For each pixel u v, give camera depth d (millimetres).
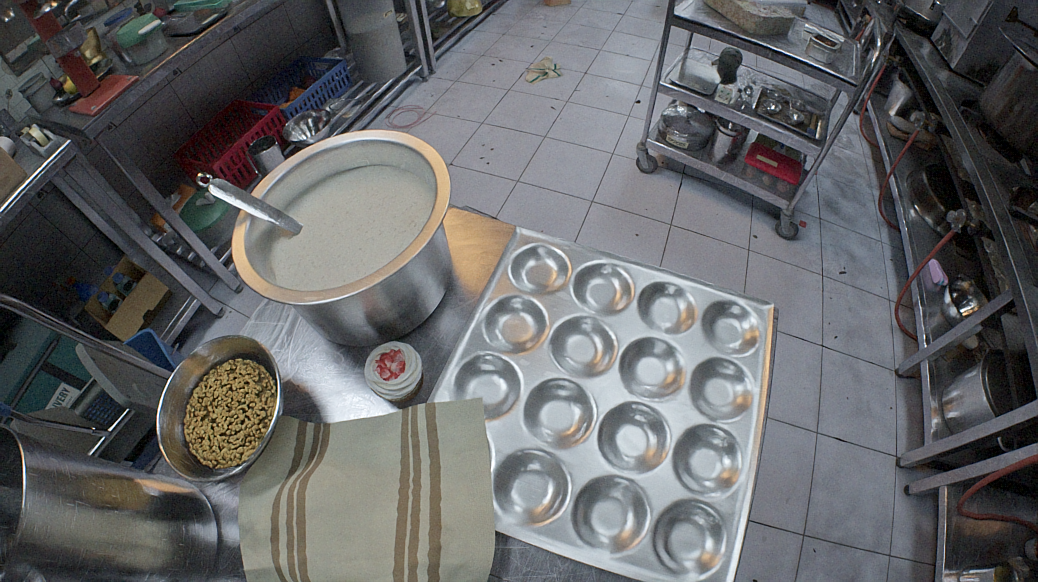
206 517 368
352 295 371
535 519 392
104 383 574
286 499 358
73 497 219
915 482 1011
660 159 1868
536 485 418
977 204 1146
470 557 345
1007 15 1113
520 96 2151
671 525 390
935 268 1287
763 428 442
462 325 522
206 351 429
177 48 941
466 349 488
